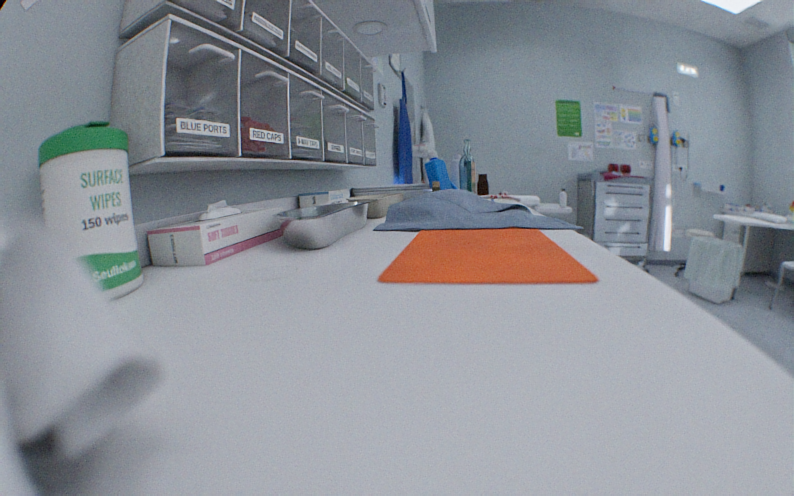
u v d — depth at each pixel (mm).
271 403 113
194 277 297
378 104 1573
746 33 1913
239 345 158
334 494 73
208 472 75
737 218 2069
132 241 253
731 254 1918
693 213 3103
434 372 134
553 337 156
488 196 1134
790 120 1823
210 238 354
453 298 219
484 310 196
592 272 258
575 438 88
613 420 92
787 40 1399
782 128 2006
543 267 273
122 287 233
